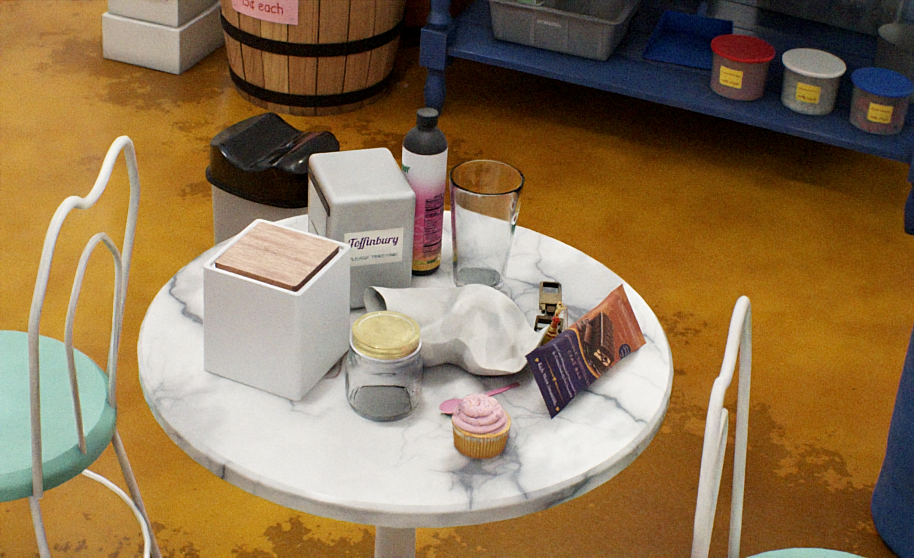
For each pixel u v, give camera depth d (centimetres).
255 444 165.9
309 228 193.2
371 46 393.5
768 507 278.1
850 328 330.6
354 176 186.0
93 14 451.2
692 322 329.1
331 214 181.9
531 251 203.4
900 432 260.5
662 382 180.1
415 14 434.9
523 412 173.8
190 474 276.8
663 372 181.9
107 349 307.8
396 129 397.1
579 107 414.7
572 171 383.5
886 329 331.0
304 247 173.8
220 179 311.2
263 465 163.0
